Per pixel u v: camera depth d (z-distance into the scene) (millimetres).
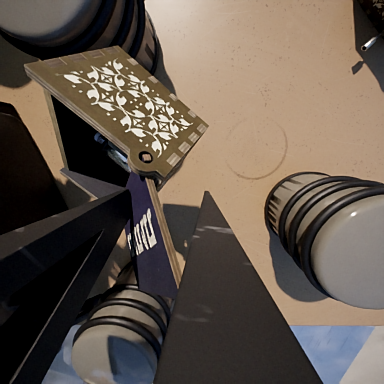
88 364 143
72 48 93
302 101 165
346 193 111
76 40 91
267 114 170
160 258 54
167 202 203
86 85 55
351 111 163
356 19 146
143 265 73
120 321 143
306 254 112
